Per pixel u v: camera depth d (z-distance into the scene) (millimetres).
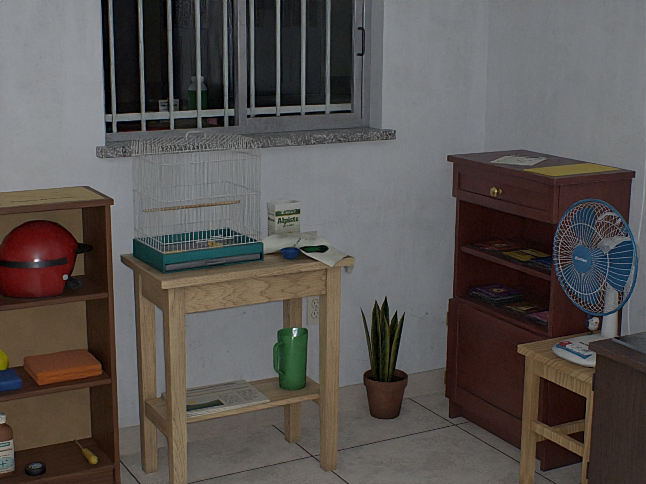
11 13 3080
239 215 3559
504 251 3572
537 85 3688
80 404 3401
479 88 3926
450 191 3955
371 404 3832
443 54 3821
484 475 3379
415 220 3905
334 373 3336
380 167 3787
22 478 3141
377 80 3750
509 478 3358
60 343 3330
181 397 3096
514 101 3805
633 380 2789
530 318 3457
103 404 3282
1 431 3112
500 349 3522
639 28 3251
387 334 3757
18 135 3159
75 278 3275
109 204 3060
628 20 3287
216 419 3658
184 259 3063
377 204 3812
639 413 2781
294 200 3403
